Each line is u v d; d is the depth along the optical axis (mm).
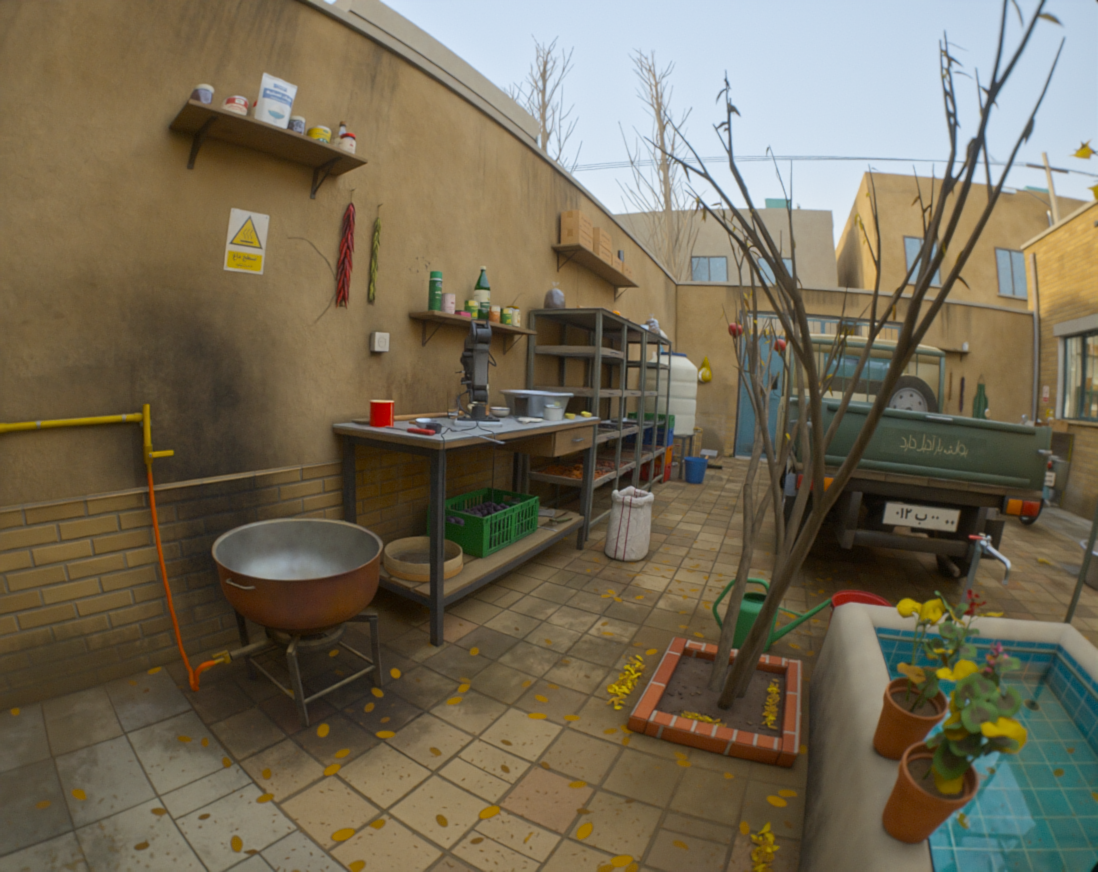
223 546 1295
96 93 838
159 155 1100
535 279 3202
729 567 2477
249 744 1019
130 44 859
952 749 288
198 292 1346
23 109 659
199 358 1388
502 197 2770
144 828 608
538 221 3172
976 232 406
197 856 593
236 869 592
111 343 1111
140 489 1235
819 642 1528
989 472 1247
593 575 2459
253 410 1597
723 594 1670
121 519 1180
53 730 771
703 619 1885
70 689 957
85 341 1034
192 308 1337
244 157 1371
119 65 862
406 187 2087
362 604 1241
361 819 830
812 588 2057
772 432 6440
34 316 877
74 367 1014
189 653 1377
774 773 887
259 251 1516
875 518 2144
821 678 1106
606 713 1295
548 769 1055
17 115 651
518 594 2227
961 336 4278
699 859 666
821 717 940
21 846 385
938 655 505
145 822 626
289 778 925
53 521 975
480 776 1024
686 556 2713
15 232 767
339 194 1772
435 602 1689
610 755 1091
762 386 2010
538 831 824
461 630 1858
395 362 2190
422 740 1163
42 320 901
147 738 911
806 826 645
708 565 2534
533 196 3086
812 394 843
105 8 726
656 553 2776
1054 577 1379
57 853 424
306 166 1606
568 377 3782
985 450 1260
